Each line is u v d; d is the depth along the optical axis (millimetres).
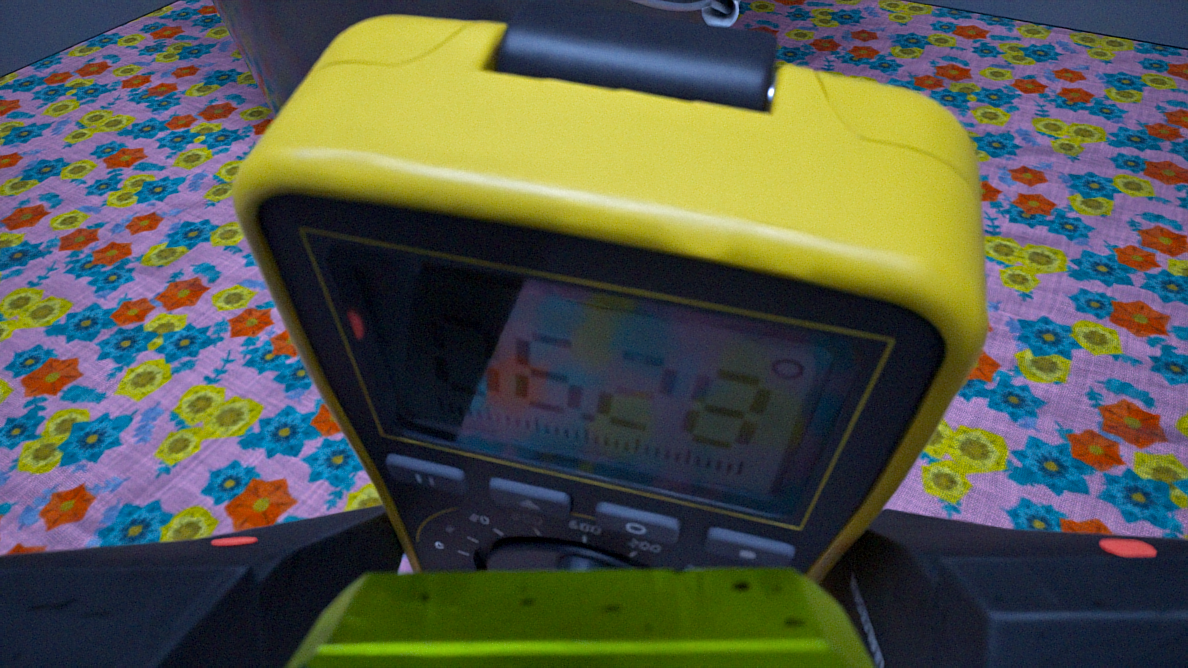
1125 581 76
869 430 79
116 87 557
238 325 376
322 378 97
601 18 80
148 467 318
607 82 77
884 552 98
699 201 65
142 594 78
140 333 374
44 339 374
